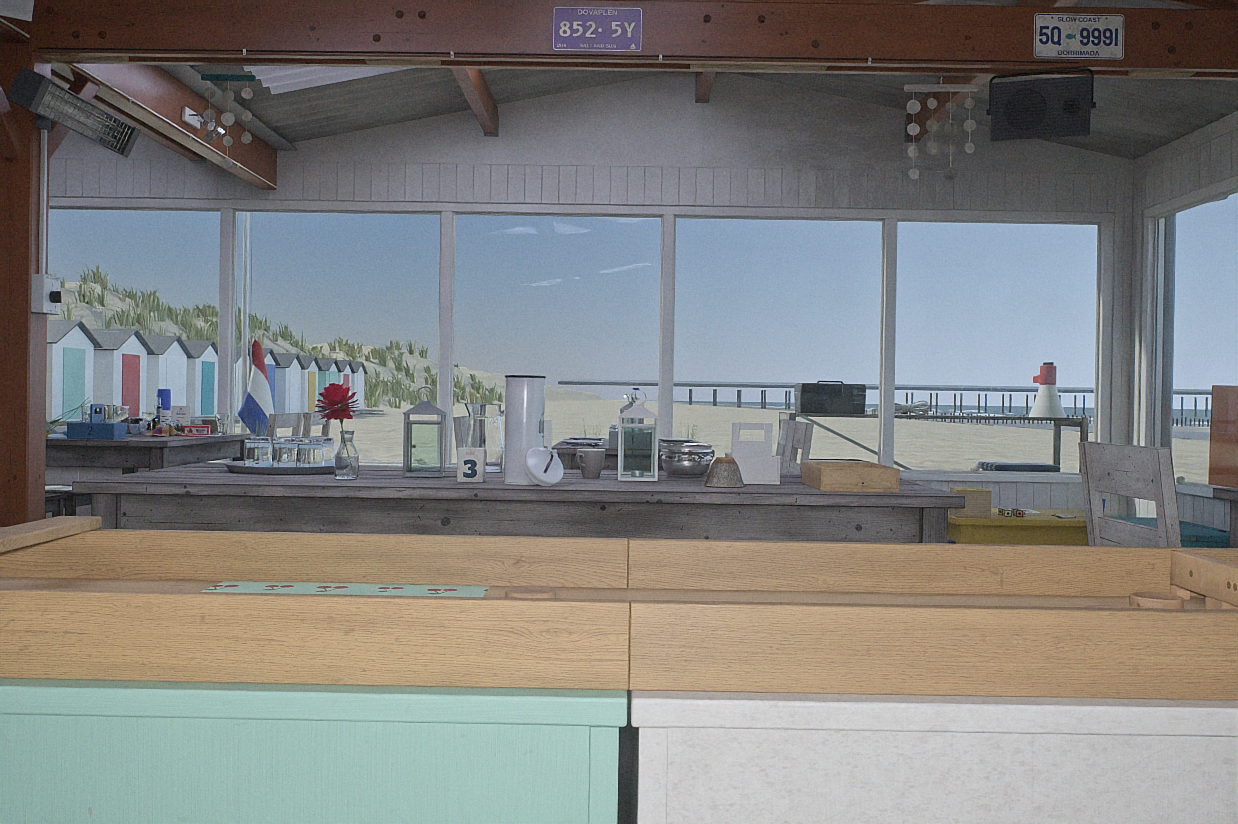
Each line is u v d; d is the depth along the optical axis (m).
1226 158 5.366
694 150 6.371
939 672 0.853
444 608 0.856
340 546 1.242
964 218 6.376
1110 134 6.060
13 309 3.729
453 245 6.431
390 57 3.722
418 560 1.242
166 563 1.244
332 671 0.857
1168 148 5.946
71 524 1.188
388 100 5.967
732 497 2.731
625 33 3.701
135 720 0.839
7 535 1.079
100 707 0.836
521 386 2.862
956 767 0.835
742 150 6.369
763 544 1.239
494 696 0.835
